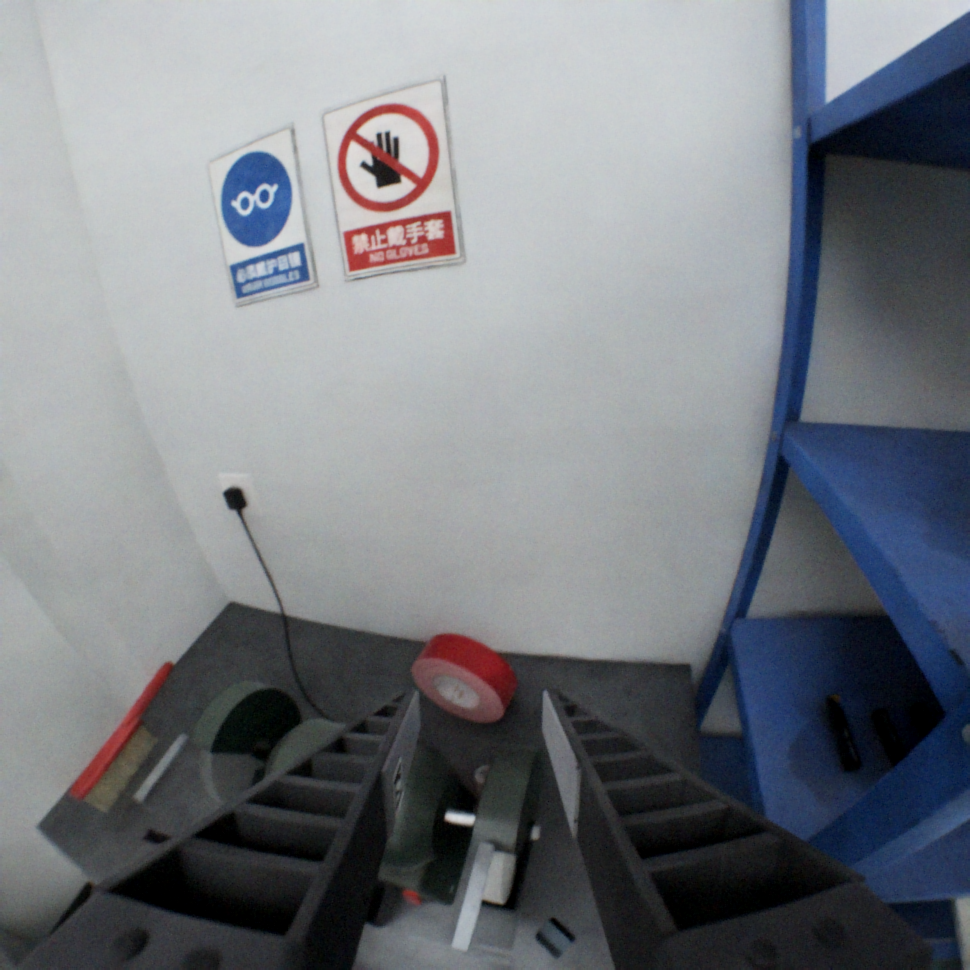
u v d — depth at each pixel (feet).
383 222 1.448
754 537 1.618
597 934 1.094
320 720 1.410
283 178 1.413
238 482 2.288
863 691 1.393
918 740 1.136
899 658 1.472
